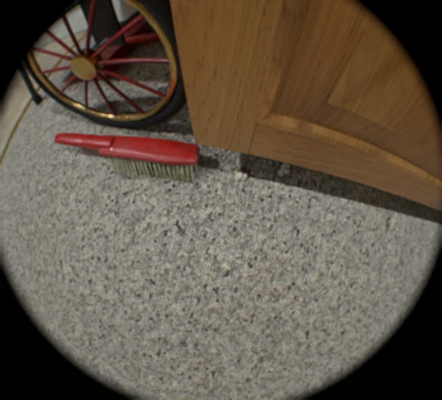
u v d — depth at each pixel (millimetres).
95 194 330
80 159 354
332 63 97
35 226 306
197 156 289
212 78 136
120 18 551
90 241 303
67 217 315
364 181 211
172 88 248
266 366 232
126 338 248
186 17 89
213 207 323
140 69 434
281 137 184
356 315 252
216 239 307
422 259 270
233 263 295
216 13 84
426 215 305
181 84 233
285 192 330
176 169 316
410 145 126
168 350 244
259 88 135
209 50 112
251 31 92
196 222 316
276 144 198
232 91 145
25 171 350
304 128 167
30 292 255
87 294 271
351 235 303
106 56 465
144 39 411
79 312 256
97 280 281
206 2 77
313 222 313
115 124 359
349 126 147
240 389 214
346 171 205
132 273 288
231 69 124
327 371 213
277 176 339
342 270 284
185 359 239
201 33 99
